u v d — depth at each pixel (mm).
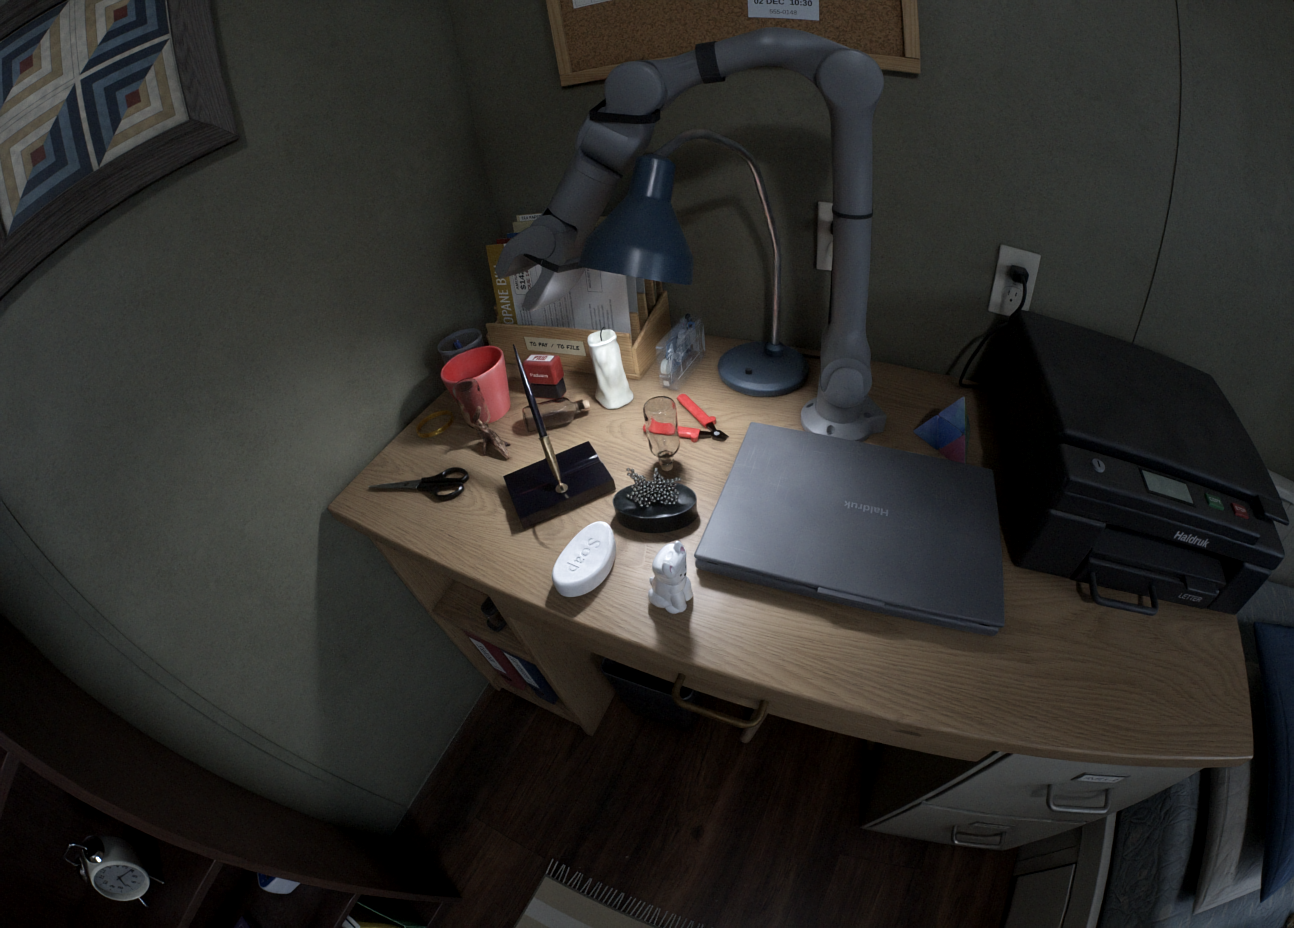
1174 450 325
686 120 646
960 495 510
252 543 587
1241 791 184
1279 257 219
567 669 901
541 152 777
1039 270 543
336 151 553
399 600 897
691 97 615
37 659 232
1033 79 365
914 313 700
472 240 875
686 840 884
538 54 636
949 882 677
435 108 683
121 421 371
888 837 799
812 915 708
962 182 526
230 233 452
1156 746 252
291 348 596
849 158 416
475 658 1090
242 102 383
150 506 426
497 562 573
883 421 636
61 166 184
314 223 568
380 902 669
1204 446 317
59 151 171
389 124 616
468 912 774
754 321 850
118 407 364
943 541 470
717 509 551
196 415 476
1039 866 555
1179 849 236
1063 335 502
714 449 667
